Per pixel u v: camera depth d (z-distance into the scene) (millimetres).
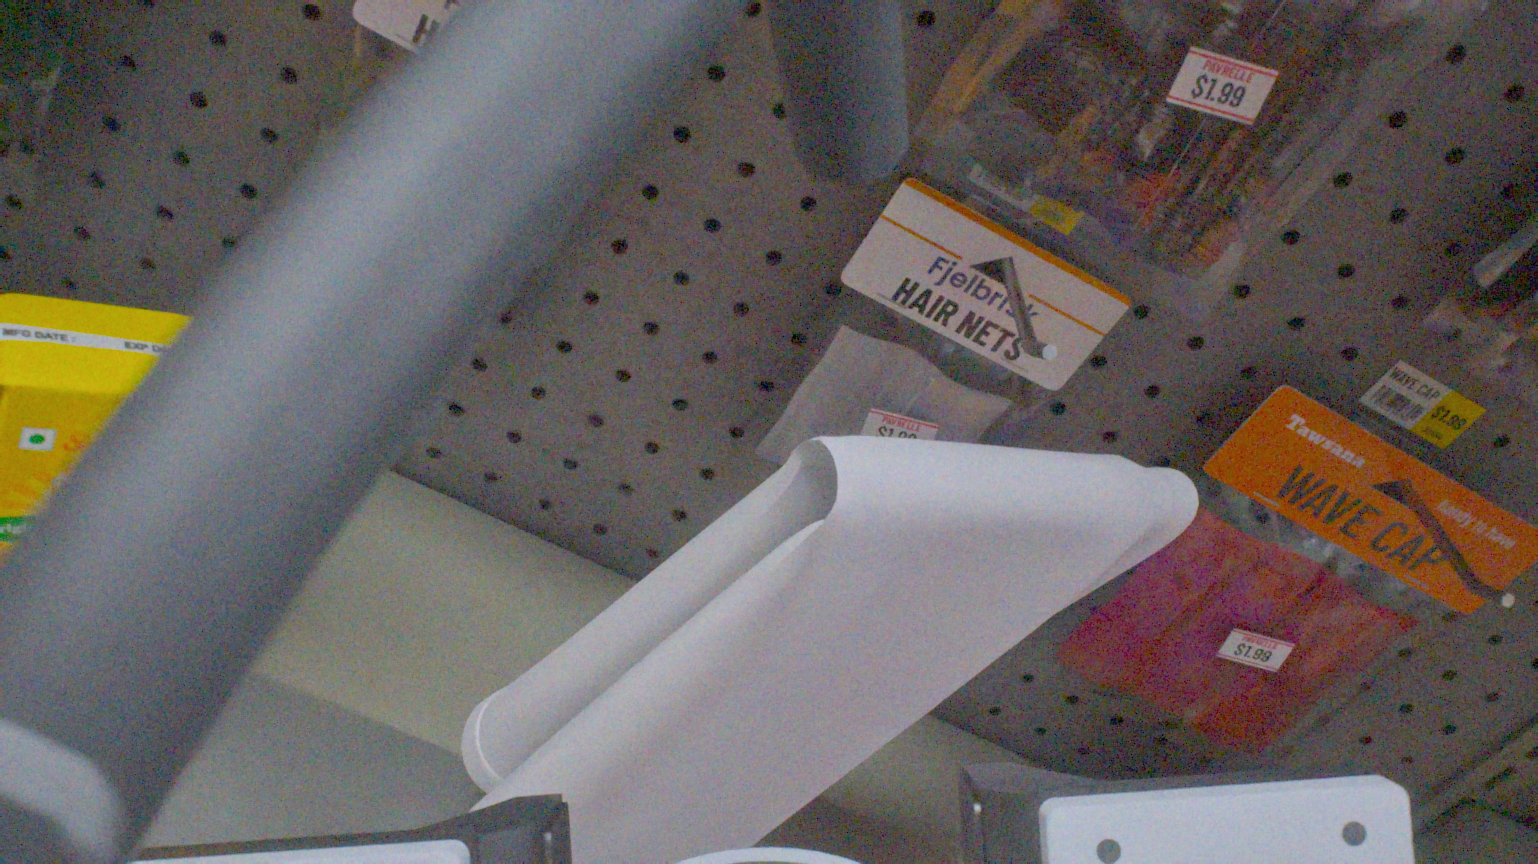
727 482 525
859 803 521
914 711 343
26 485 352
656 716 294
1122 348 477
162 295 493
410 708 446
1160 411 491
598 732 306
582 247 468
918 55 420
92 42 437
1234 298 462
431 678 460
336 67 436
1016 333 446
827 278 469
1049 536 296
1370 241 446
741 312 483
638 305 481
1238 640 507
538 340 492
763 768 351
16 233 482
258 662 429
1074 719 588
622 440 516
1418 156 428
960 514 270
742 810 367
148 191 468
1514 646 546
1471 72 411
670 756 307
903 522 261
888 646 314
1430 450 493
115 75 443
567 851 218
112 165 463
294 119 448
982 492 273
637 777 311
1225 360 477
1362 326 465
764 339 485
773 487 268
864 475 252
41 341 344
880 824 518
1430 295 456
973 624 318
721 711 296
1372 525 481
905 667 325
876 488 253
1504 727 573
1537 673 554
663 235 463
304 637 445
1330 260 451
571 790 316
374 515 504
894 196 418
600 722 306
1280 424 461
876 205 451
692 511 535
